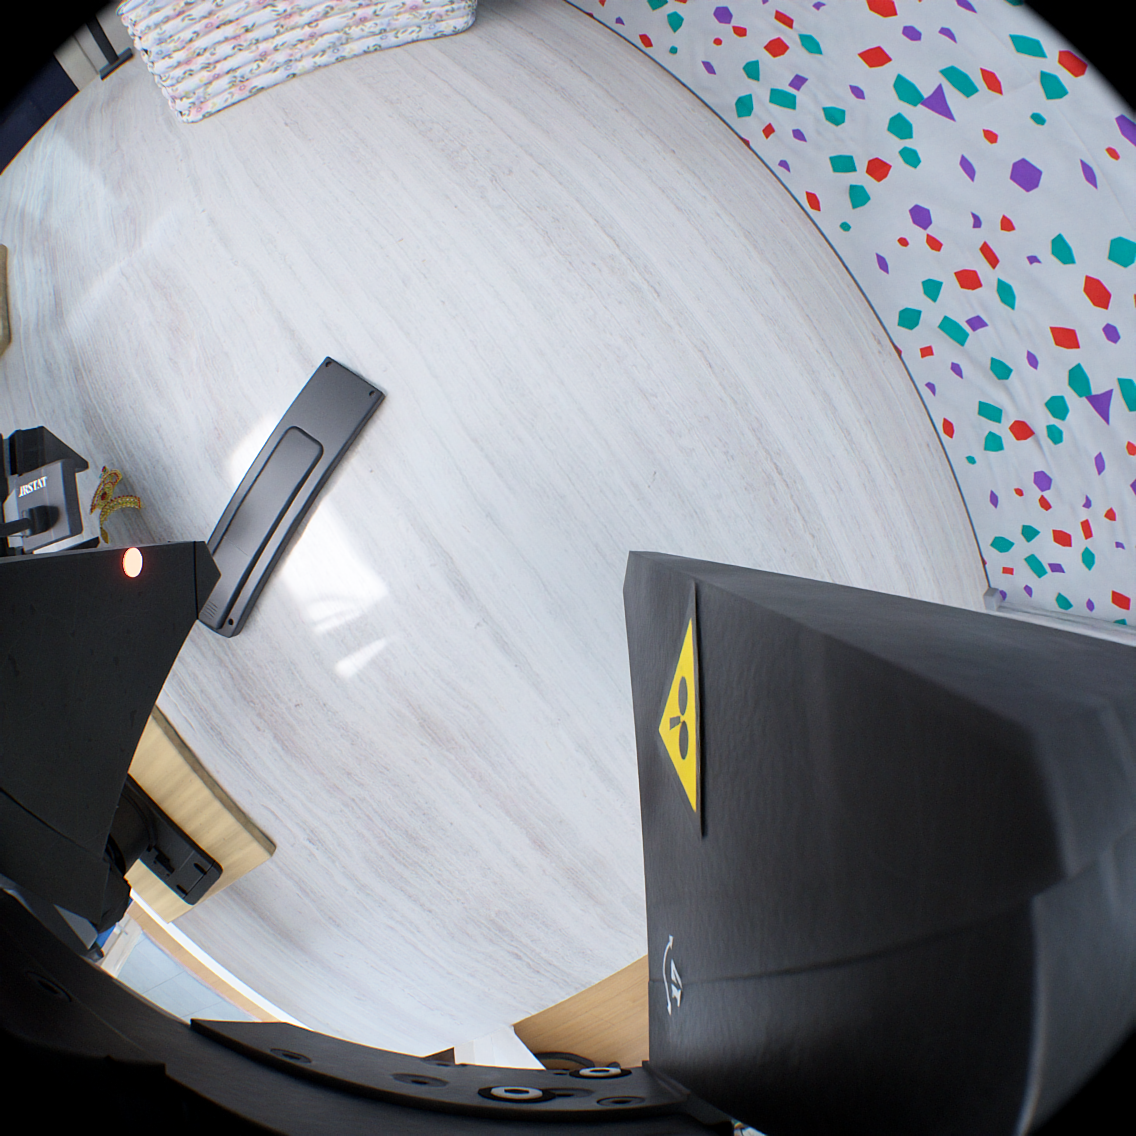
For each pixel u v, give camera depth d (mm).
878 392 388
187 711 301
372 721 331
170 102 183
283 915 327
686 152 333
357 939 342
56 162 169
